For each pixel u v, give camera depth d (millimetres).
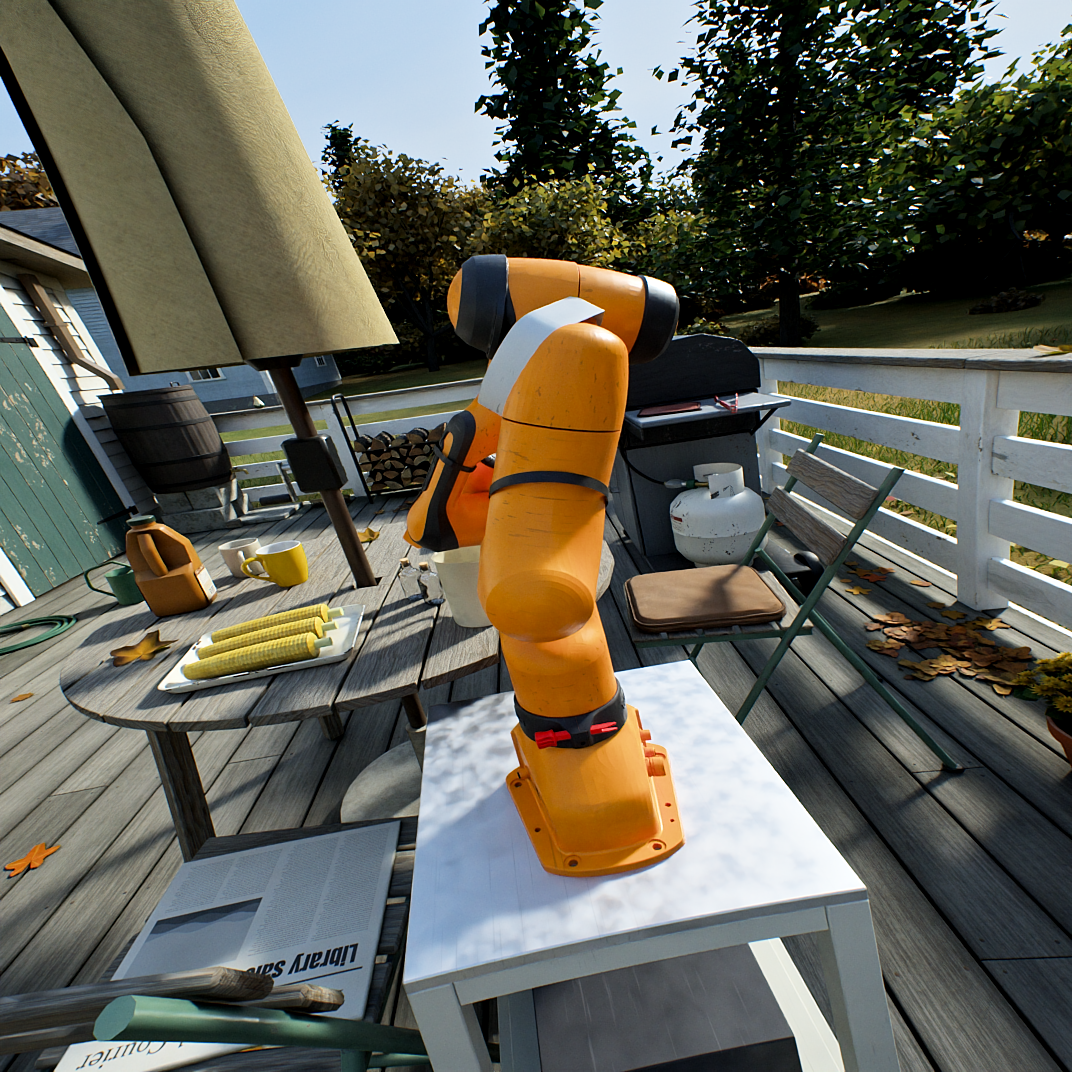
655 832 680
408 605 1230
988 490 1987
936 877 1262
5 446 3869
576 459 591
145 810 1779
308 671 1027
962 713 1675
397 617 1181
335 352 1390
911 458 5519
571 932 605
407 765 1664
